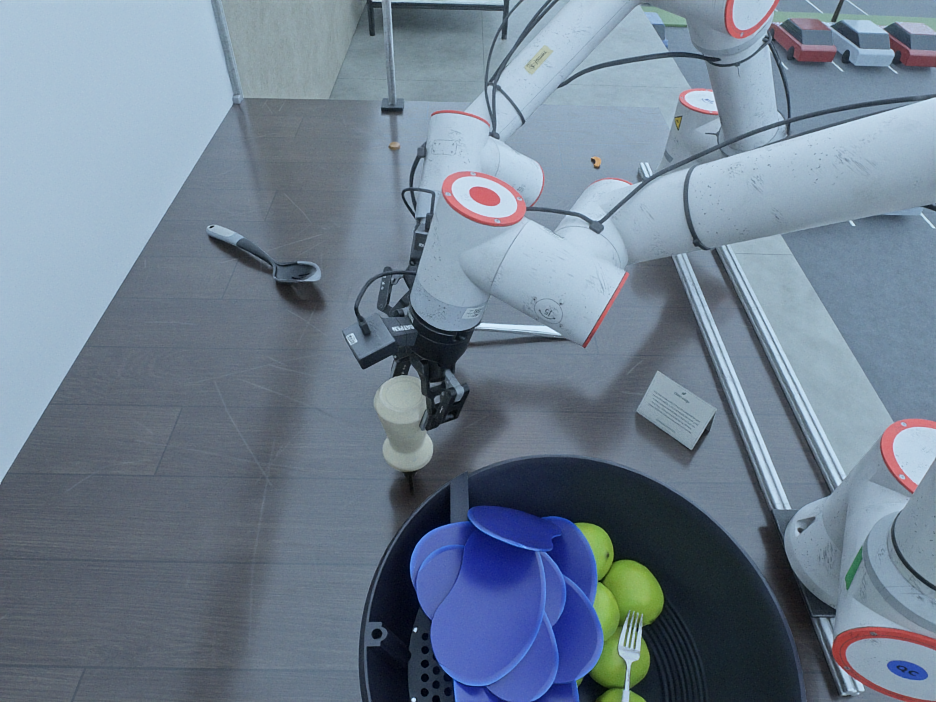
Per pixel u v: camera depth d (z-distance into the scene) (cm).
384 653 55.0
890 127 44.1
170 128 132.5
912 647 50.9
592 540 66.6
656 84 400.2
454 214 53.3
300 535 79.9
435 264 57.6
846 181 45.9
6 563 76.1
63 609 72.4
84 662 68.3
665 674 66.8
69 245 98.5
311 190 138.6
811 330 237.2
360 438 91.0
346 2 417.1
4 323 84.4
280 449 89.2
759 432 90.9
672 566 68.6
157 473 85.9
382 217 131.7
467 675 52.6
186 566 76.5
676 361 103.7
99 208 106.6
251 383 98.0
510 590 58.5
